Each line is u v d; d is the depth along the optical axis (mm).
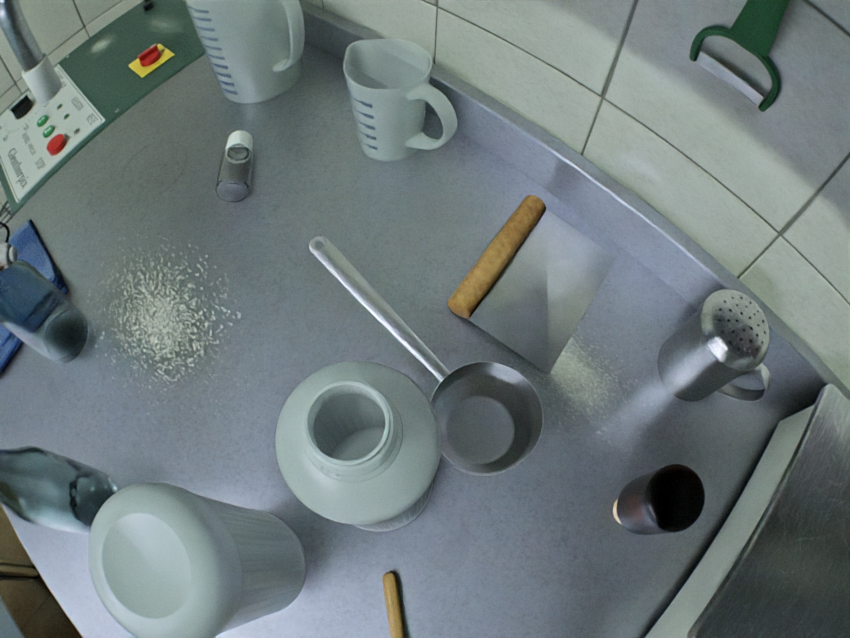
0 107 751
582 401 468
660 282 521
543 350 483
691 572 406
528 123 519
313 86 613
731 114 348
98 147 574
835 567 310
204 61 638
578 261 520
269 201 540
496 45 477
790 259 398
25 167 638
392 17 543
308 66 629
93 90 706
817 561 314
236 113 593
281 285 501
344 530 416
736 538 371
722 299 393
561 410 464
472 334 489
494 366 432
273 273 506
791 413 468
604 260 525
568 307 501
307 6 600
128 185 547
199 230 523
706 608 310
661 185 464
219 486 423
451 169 564
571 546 417
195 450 434
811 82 270
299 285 502
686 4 303
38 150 652
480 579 404
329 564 404
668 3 314
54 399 441
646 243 501
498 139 550
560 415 463
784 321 451
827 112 276
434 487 434
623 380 478
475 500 431
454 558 411
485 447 448
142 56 704
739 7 272
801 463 348
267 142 573
